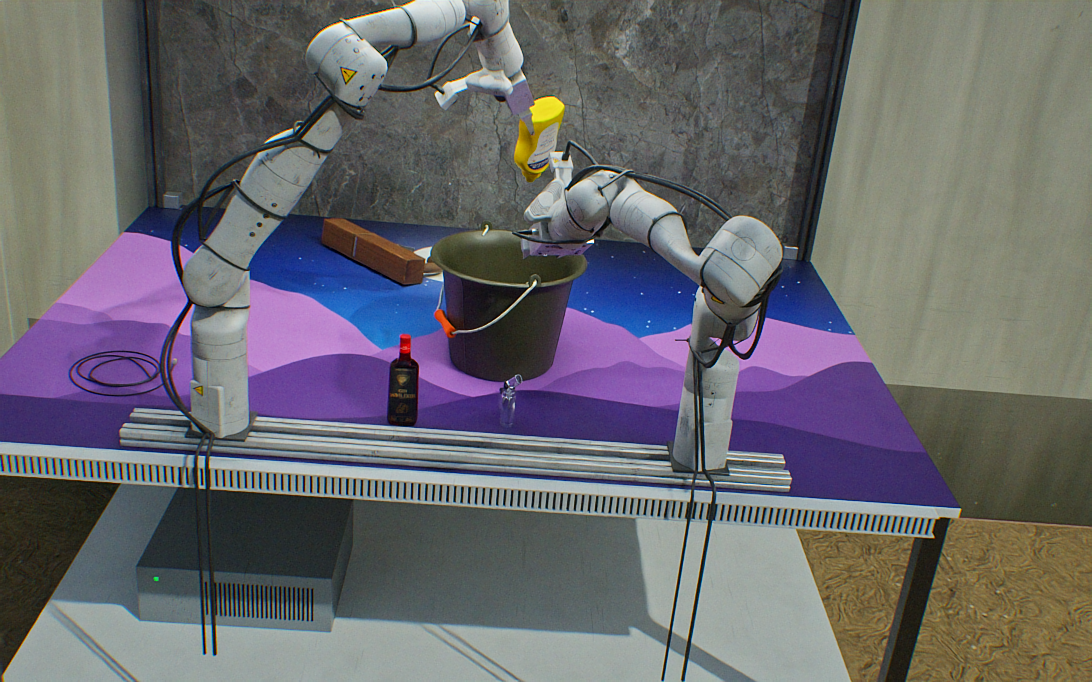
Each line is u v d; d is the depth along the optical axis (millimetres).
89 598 2589
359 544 2873
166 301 2566
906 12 3047
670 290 2920
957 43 3084
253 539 2603
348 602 2663
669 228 1620
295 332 2484
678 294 2900
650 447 2113
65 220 3236
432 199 3161
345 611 2633
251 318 2528
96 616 2537
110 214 3231
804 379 2514
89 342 2348
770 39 3000
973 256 3342
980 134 3190
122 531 2828
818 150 3087
